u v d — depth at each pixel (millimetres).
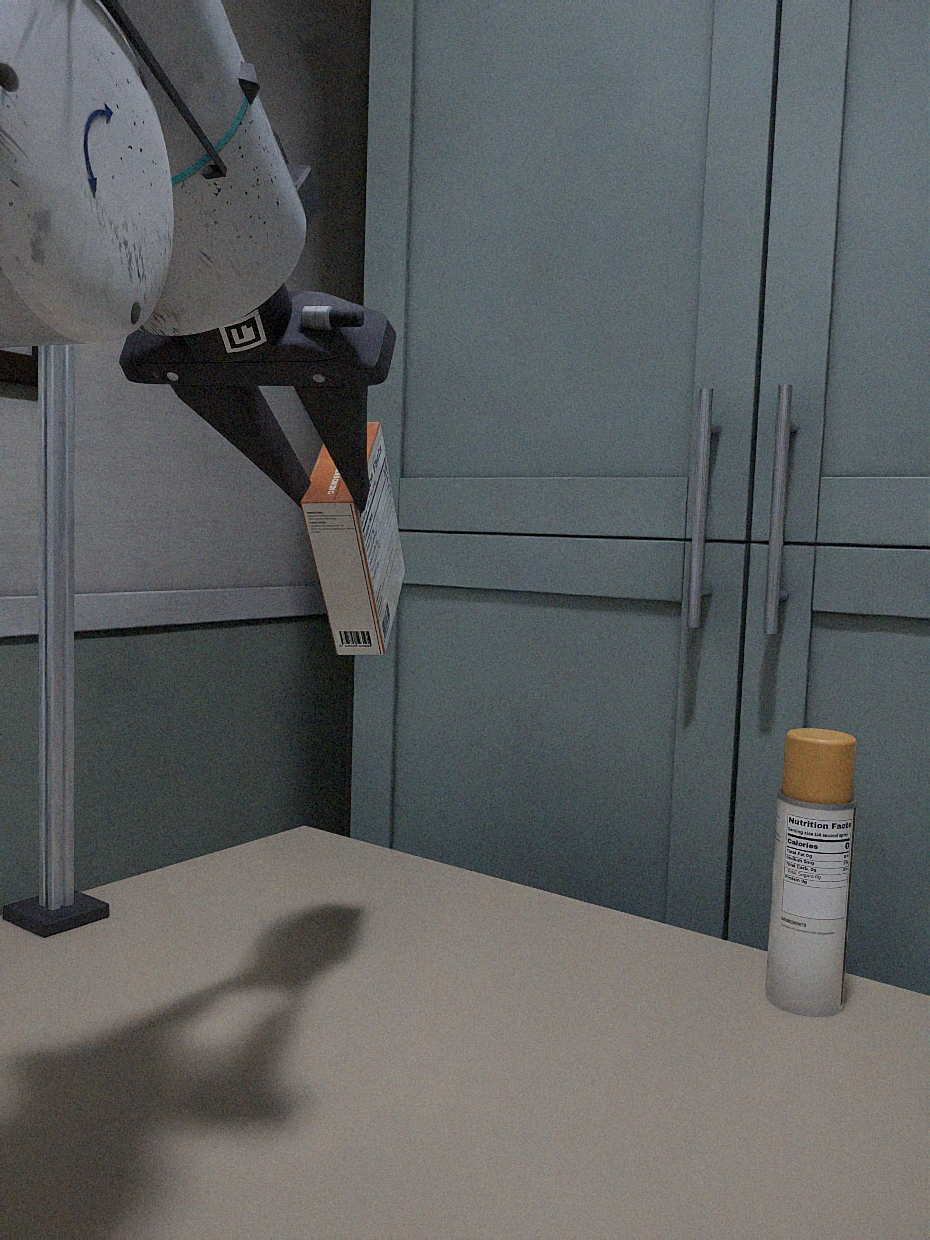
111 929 813
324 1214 484
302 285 1811
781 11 928
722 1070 628
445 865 998
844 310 905
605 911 890
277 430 584
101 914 832
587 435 1048
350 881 944
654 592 1010
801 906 700
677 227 984
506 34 1074
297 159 1777
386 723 1202
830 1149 550
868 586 900
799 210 914
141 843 1600
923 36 859
